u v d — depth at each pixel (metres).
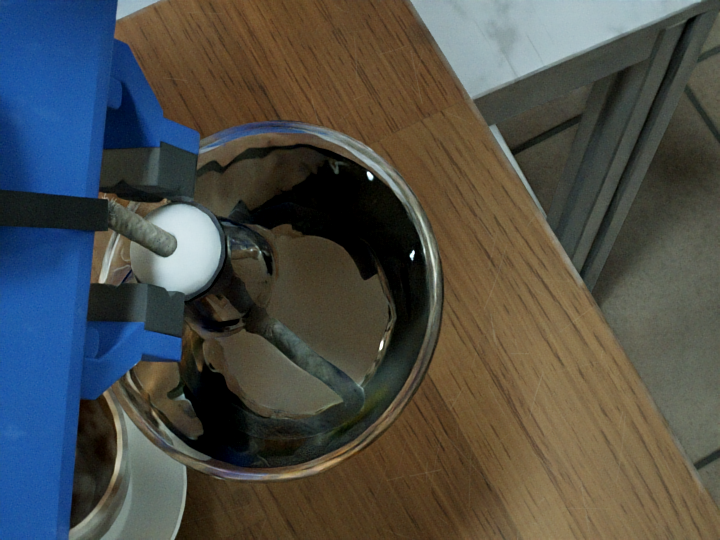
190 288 0.373
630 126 1.099
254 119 0.792
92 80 0.324
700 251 1.591
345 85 0.800
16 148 0.304
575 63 0.961
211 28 0.808
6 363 0.302
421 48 0.808
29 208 0.295
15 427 0.304
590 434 0.745
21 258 0.306
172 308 0.365
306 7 0.814
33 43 0.308
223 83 0.798
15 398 0.304
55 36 0.314
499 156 0.790
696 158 1.625
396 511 0.730
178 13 0.811
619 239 1.592
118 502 0.671
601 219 1.251
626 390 0.753
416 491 0.733
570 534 0.729
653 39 0.989
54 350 0.314
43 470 0.311
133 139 0.361
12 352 0.303
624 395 0.752
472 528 0.728
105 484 0.707
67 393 0.317
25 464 0.306
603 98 1.111
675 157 1.624
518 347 0.758
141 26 0.807
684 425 1.531
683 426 1.531
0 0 0.300
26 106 0.307
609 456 0.742
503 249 0.774
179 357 0.367
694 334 1.562
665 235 1.596
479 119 0.797
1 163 0.301
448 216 0.779
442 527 0.728
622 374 0.755
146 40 0.805
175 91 0.796
